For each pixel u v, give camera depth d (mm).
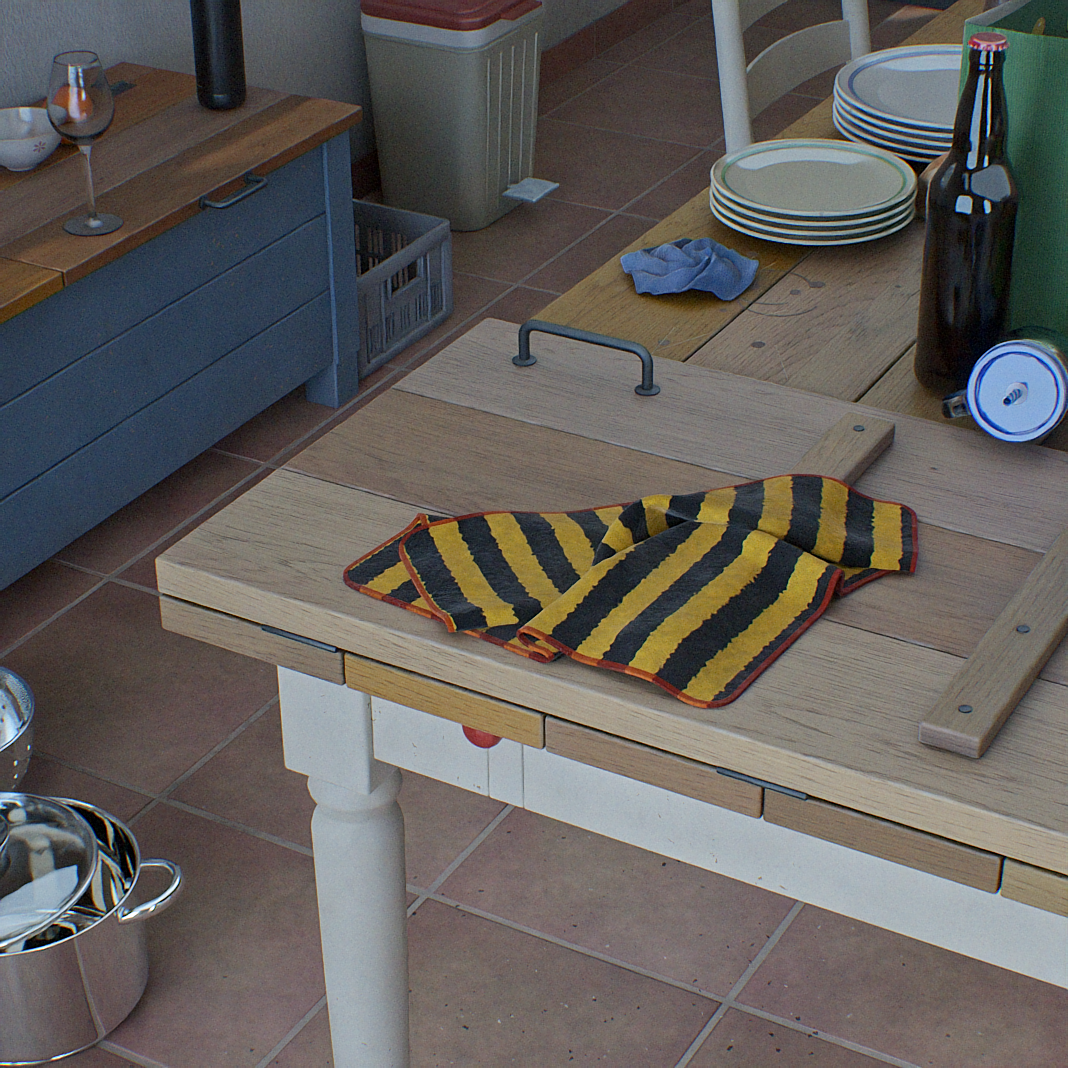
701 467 1735
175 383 3190
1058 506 1679
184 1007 2406
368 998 1827
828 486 1669
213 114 3354
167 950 2484
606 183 4349
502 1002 2409
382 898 1784
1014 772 1402
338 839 1754
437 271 3770
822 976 2439
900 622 1548
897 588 1584
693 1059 2333
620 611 1535
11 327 2864
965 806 1375
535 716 1515
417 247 3684
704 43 5042
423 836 2651
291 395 3608
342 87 4156
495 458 1749
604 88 4799
